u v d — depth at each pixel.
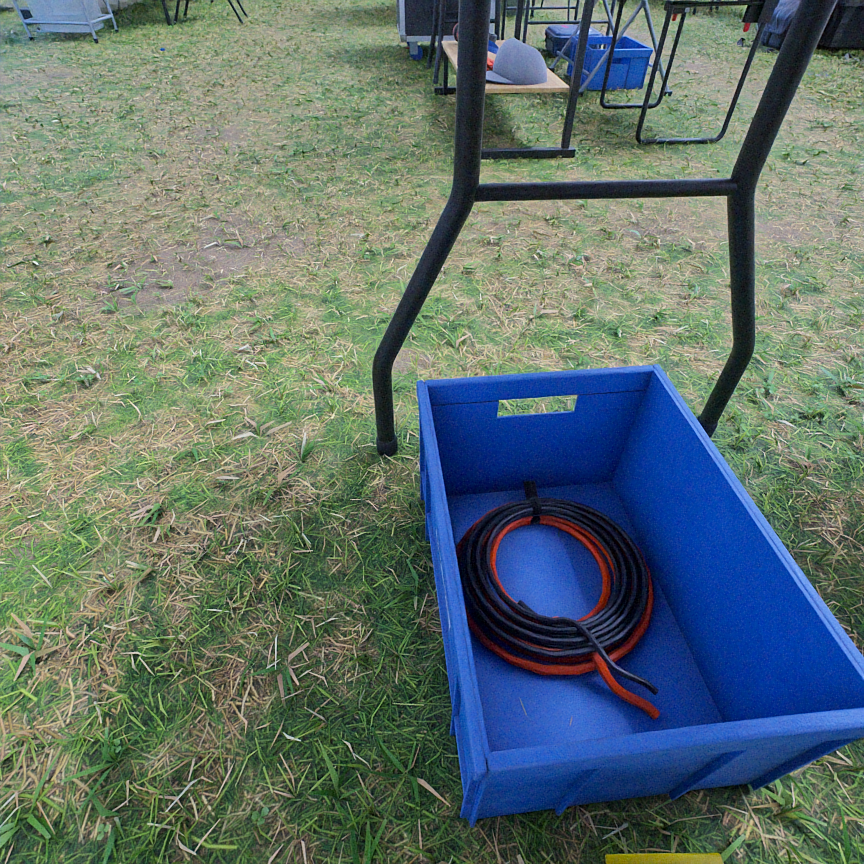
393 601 0.643
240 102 2.436
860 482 0.790
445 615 0.558
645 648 0.602
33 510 0.752
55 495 0.771
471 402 0.642
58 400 0.924
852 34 3.171
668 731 0.352
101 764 0.526
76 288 1.205
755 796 0.508
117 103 2.410
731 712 0.531
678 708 0.556
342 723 0.553
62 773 0.522
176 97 2.453
